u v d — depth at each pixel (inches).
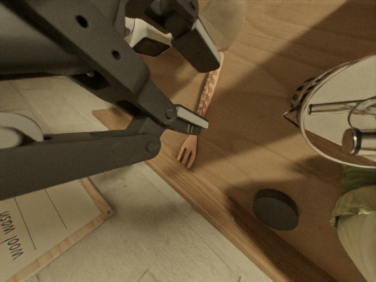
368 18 5.80
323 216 9.33
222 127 11.59
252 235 11.12
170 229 10.33
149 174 13.87
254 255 9.92
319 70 7.15
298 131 8.56
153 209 11.16
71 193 9.88
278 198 9.76
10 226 7.59
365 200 5.39
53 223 8.24
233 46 9.10
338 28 6.35
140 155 2.14
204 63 3.89
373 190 5.48
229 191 13.49
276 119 9.05
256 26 8.06
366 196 5.49
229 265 9.74
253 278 9.42
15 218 7.91
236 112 10.46
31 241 7.37
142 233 9.58
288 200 9.76
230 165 12.40
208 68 4.10
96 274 7.39
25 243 7.25
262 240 11.03
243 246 10.20
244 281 9.15
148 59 13.95
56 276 6.93
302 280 9.55
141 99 2.01
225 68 9.86
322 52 6.88
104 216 9.21
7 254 6.77
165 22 2.91
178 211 11.81
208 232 11.00
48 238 7.66
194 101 12.37
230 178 12.88
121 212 10.26
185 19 2.72
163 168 14.08
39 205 8.74
